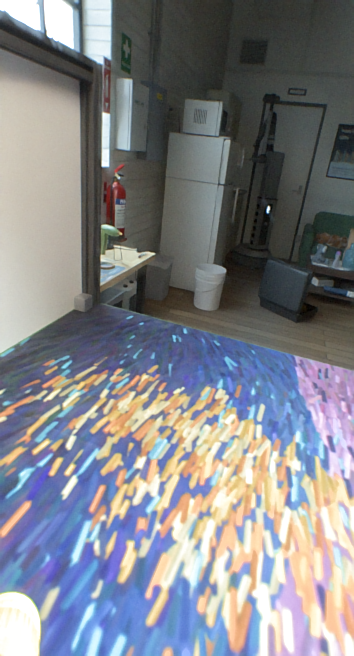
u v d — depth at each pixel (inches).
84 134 32.45
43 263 31.78
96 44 89.67
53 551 15.64
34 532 16.28
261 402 27.22
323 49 177.84
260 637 13.73
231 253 218.31
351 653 13.70
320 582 15.79
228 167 127.04
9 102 24.55
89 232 35.96
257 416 25.66
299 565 16.34
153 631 13.49
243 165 209.10
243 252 188.00
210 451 22.08
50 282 33.36
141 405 25.28
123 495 18.56
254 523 17.98
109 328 35.22
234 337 115.81
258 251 186.47
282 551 16.84
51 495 18.06
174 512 18.02
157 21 109.31
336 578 16.04
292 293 128.87
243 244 197.22
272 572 15.92
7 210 26.46
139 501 18.35
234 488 19.77
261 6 149.75
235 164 138.87
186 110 123.60
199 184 129.54
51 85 27.93
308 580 15.80
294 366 32.72
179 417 24.60
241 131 202.95
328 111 186.07
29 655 8.12
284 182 205.47
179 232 138.64
